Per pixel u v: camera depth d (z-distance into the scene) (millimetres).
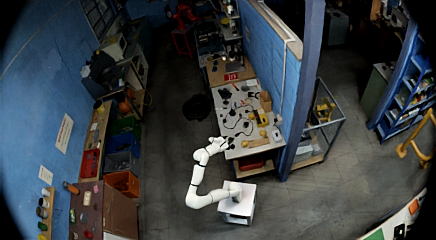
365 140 2576
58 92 2069
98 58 3243
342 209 2090
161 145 3240
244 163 2543
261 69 2266
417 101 1803
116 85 3048
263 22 1663
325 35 3915
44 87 1787
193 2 4791
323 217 2107
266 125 2098
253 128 2114
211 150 1422
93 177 2184
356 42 4082
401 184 1944
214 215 2435
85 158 2377
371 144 2505
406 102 1707
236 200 1754
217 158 2935
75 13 2478
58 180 1759
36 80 1637
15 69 1262
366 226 1822
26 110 1439
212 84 2604
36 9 1491
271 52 1713
